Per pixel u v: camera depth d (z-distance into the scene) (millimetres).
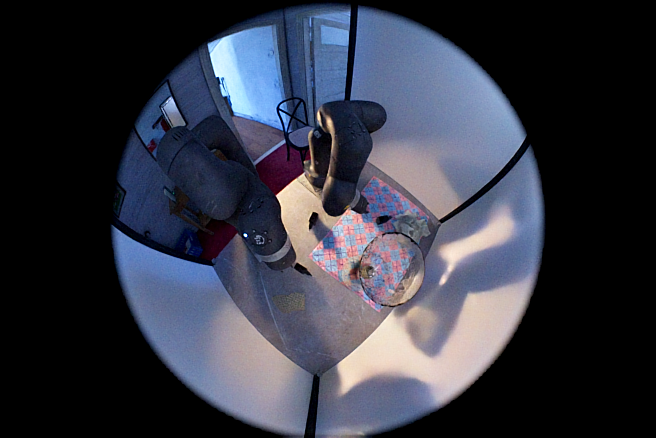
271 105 1684
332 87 1343
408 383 100
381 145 583
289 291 488
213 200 144
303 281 505
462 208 421
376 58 225
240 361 195
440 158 394
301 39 457
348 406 105
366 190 652
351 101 223
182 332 109
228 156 263
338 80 1284
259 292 480
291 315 452
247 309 447
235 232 1434
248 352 258
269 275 509
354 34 140
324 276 514
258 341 352
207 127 159
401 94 311
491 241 177
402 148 509
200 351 113
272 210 217
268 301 468
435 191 520
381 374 183
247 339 317
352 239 564
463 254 286
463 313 149
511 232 101
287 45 562
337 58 904
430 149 404
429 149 408
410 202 633
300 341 408
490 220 209
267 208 210
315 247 555
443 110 241
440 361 97
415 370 125
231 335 272
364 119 241
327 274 517
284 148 1935
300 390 205
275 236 223
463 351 69
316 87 1180
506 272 82
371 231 577
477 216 292
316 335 422
